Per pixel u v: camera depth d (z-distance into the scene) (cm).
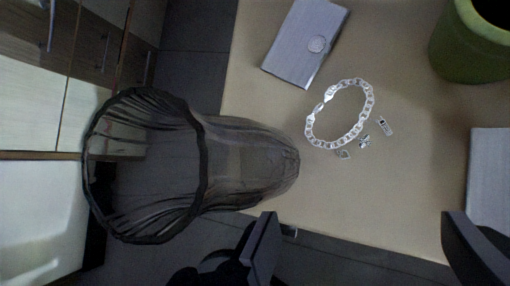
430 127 24.8
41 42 64.4
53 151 73.0
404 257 72.9
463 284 10.0
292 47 29.0
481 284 8.7
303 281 81.9
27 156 65.7
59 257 90.8
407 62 25.8
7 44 59.8
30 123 65.0
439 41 20.7
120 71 87.3
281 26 29.8
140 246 103.1
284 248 84.4
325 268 80.0
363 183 26.6
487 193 22.6
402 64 25.9
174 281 10.6
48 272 88.4
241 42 31.9
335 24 27.6
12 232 77.1
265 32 30.9
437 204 24.3
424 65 25.2
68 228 92.4
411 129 25.4
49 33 63.3
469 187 23.1
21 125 63.4
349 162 27.2
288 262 83.8
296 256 83.0
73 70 73.2
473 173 23.0
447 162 24.2
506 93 23.3
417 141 25.2
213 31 96.9
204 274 11.3
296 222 28.6
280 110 29.8
